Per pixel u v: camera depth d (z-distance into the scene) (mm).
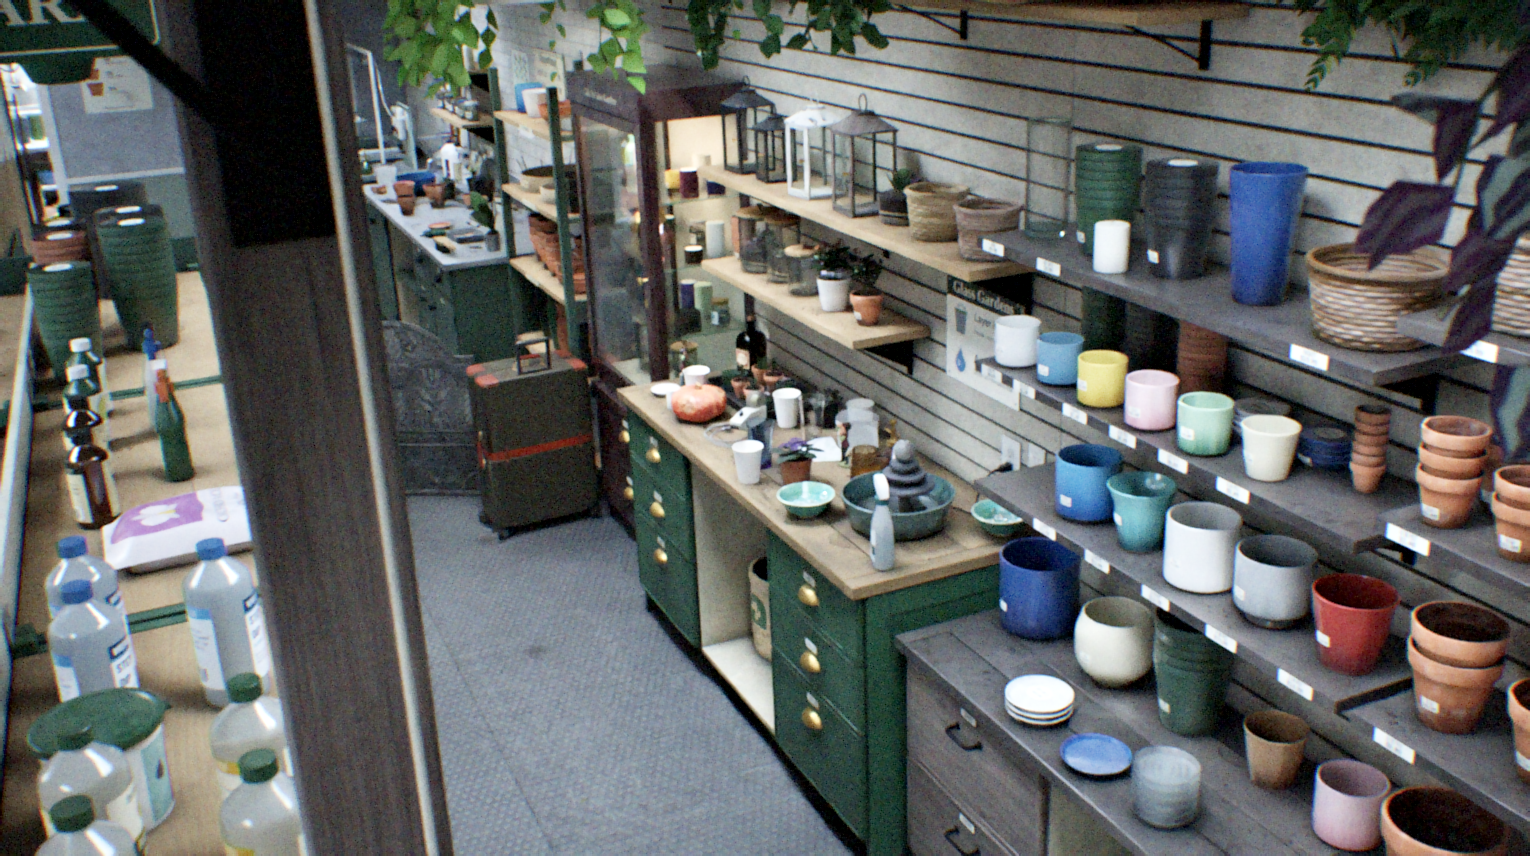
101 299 4010
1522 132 799
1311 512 2481
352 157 796
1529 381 614
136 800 1482
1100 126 3225
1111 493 3039
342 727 898
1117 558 3034
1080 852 3162
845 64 4278
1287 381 2831
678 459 4575
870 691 3596
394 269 8364
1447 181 2406
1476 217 794
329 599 869
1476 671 2291
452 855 961
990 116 3622
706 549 4651
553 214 5982
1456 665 2307
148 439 2902
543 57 7197
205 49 744
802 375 4969
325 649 877
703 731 4492
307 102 773
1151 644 3197
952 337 3981
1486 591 2482
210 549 1839
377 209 8421
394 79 10678
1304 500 2530
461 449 6305
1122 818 2798
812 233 4693
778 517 3884
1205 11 2698
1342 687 2517
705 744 4422
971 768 3334
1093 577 3568
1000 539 3699
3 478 2505
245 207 774
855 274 4107
